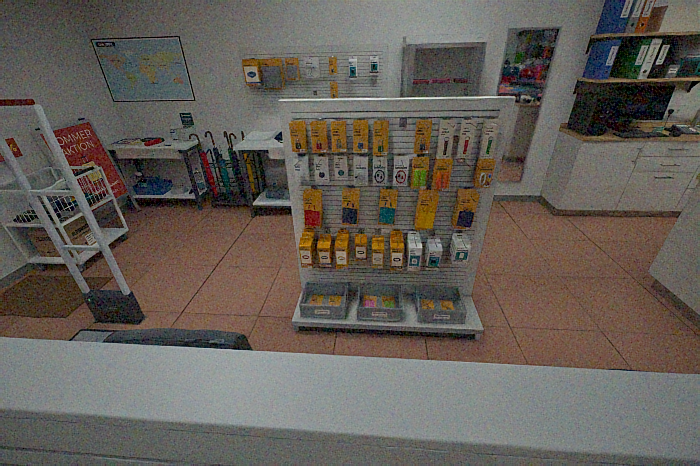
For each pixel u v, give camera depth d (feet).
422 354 6.541
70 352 0.901
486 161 5.515
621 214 11.554
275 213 12.467
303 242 6.500
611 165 10.518
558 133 11.514
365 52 10.646
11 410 0.760
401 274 7.284
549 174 12.054
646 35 9.087
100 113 11.749
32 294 8.472
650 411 0.718
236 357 0.873
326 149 5.728
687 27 9.007
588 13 9.715
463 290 7.370
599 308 7.565
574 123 10.805
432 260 6.400
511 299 7.905
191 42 11.011
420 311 6.546
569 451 0.654
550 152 11.885
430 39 9.221
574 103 10.828
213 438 0.747
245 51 10.927
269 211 12.638
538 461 0.681
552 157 11.873
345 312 7.056
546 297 7.939
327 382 0.800
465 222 6.118
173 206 13.274
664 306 7.573
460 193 5.954
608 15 9.359
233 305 7.950
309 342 6.879
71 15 10.563
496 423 0.703
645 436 0.673
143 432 0.760
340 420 0.717
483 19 10.006
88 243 9.731
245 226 11.583
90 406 0.760
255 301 8.059
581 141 10.227
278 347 6.782
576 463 0.673
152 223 11.964
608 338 6.787
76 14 10.737
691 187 10.666
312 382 0.801
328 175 6.047
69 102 10.557
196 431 0.741
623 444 0.660
